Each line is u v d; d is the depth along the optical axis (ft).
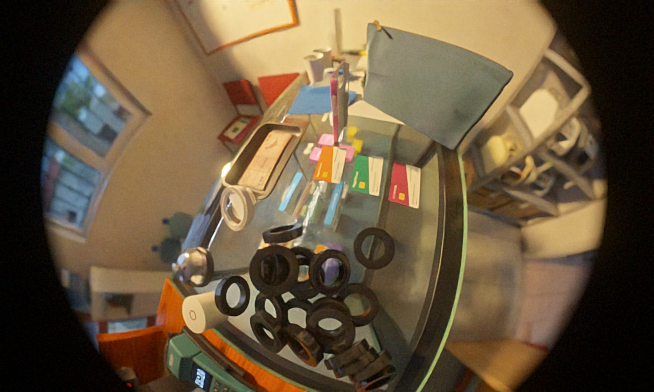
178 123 2.963
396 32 0.529
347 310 0.460
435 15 1.016
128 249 1.926
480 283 2.253
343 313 0.425
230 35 2.076
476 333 1.623
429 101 0.670
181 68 2.391
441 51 0.444
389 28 0.537
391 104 0.910
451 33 1.118
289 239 0.546
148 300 1.735
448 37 1.193
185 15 1.430
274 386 0.337
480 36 0.893
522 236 2.294
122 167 1.760
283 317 0.460
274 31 1.980
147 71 1.615
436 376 1.329
